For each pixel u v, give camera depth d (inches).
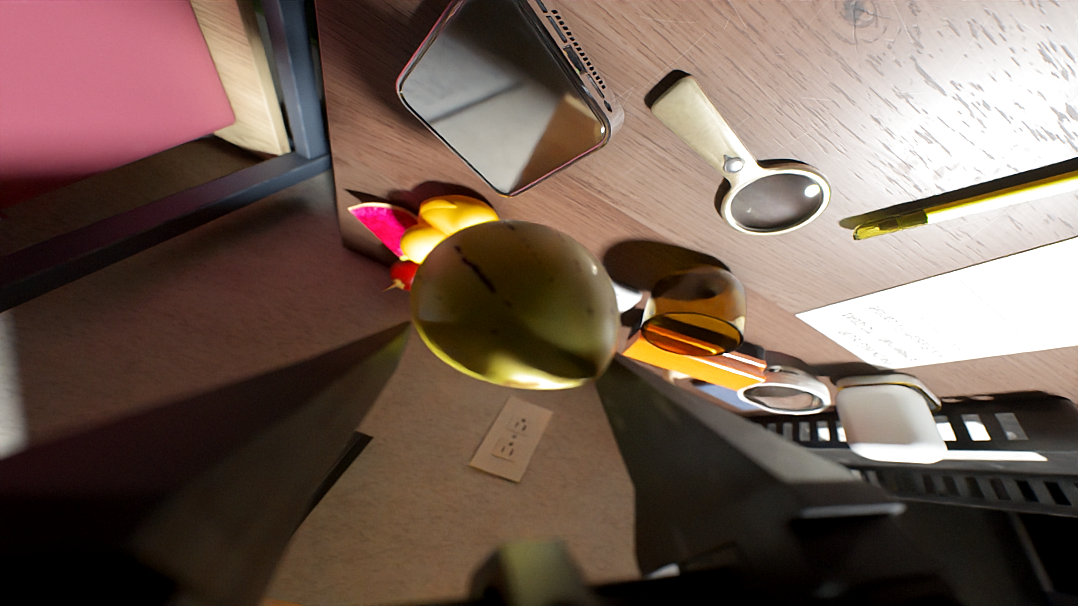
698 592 2.34
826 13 5.75
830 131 7.20
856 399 13.37
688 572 2.44
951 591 2.19
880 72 6.19
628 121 8.20
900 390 12.65
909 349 12.21
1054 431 11.71
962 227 8.12
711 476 2.84
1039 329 9.92
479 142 8.51
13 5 8.36
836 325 12.21
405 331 3.80
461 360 3.67
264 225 16.64
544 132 7.79
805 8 5.77
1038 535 38.54
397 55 8.40
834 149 7.47
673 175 9.07
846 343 12.91
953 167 7.13
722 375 13.96
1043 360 10.96
